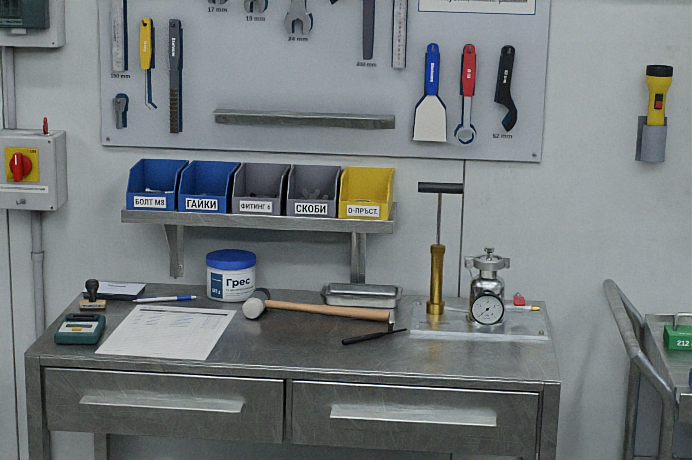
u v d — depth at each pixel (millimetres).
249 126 2794
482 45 2709
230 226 2688
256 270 2886
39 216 2876
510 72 2697
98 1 2757
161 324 2614
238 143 2805
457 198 2806
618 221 2788
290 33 2706
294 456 2989
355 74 2747
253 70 2763
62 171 2827
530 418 2386
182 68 2775
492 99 2735
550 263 2824
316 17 2724
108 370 2438
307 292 2845
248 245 2873
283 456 2991
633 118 2731
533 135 2746
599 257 2811
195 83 2781
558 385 2366
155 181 2843
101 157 2852
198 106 2793
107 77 2794
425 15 2703
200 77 2777
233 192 2681
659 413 2887
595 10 2683
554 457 2401
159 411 2410
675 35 2681
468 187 2798
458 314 2695
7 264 2933
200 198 2679
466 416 2394
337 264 2866
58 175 2799
